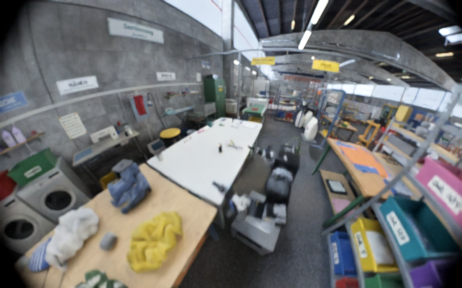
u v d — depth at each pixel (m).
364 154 1.041
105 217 0.388
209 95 4.070
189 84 3.269
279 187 0.344
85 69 0.911
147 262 0.255
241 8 4.683
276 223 0.411
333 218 0.892
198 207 0.560
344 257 0.579
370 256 0.326
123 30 1.174
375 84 14.466
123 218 0.420
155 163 0.869
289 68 21.981
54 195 0.605
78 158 0.915
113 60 1.265
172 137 2.068
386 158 0.943
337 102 5.558
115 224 0.378
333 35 6.533
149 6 1.308
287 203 0.347
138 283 0.203
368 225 0.540
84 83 0.965
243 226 0.774
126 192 0.535
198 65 3.417
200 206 0.566
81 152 1.043
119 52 1.300
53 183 0.526
